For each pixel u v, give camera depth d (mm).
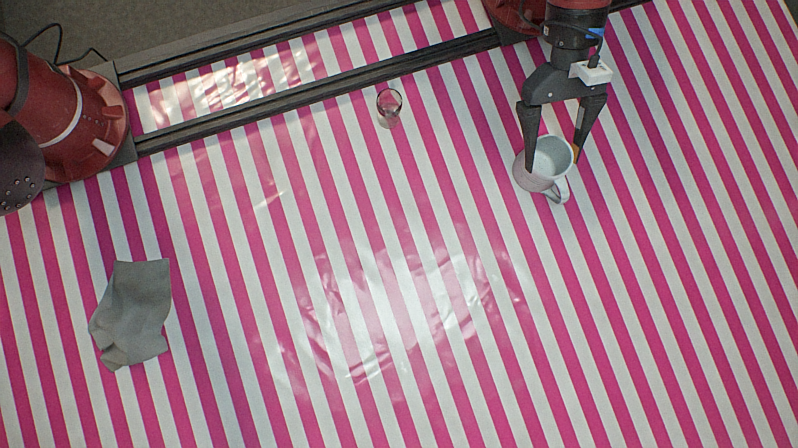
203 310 858
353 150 911
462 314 866
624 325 869
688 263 889
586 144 922
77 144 814
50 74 727
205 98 922
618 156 919
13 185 514
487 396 845
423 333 860
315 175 902
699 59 956
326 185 899
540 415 841
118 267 842
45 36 1747
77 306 855
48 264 866
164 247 875
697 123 934
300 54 940
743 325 873
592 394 848
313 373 845
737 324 873
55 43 1743
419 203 897
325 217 890
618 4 938
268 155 906
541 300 873
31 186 542
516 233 892
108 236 876
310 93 895
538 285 877
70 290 859
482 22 958
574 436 836
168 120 913
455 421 837
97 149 843
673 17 969
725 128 933
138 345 820
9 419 822
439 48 916
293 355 849
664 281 883
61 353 841
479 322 865
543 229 894
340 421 833
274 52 940
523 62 946
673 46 959
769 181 918
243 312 859
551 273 881
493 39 920
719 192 912
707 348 865
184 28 1761
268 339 853
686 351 863
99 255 870
